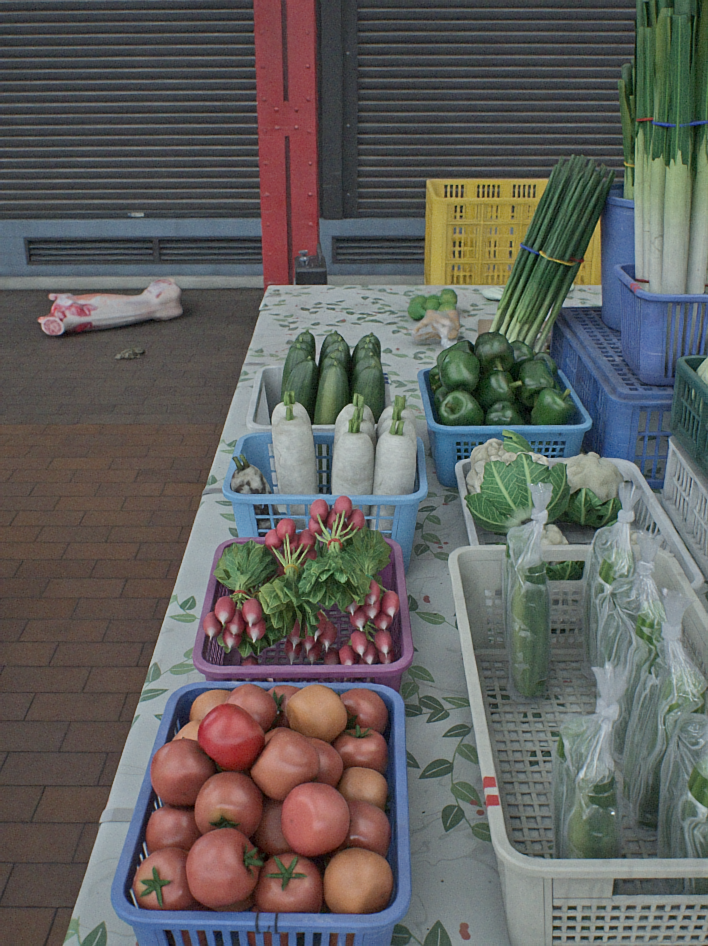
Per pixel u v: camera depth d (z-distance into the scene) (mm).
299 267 3394
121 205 6702
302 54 5282
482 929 979
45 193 6675
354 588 1238
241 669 1193
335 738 1082
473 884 1030
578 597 1369
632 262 2063
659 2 1631
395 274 6792
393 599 1250
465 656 1128
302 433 1561
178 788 953
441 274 3620
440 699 1305
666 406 1808
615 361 1989
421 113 6469
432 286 3195
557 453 1835
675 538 1534
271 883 886
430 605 1509
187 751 961
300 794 913
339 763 1009
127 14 6239
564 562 1460
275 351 2606
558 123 6491
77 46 6323
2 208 6715
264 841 949
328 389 1762
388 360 2538
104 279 6756
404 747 1068
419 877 1039
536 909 892
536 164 6584
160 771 955
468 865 1053
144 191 6669
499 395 1859
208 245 6737
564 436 1819
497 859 1022
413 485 1543
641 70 1809
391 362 2524
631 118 1923
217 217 6730
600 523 1674
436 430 1809
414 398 2295
